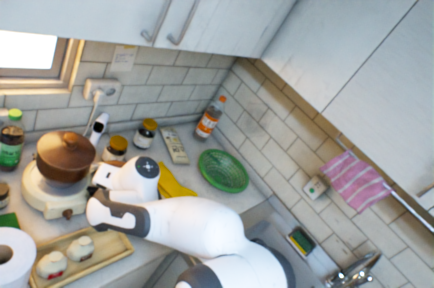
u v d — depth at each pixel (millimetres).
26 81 977
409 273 1180
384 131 879
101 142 1283
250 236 1492
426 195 835
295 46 1015
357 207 993
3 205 887
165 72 1304
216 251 515
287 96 1405
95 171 1162
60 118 1130
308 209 1419
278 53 1059
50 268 807
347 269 1275
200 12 738
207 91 1613
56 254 814
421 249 1141
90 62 1034
